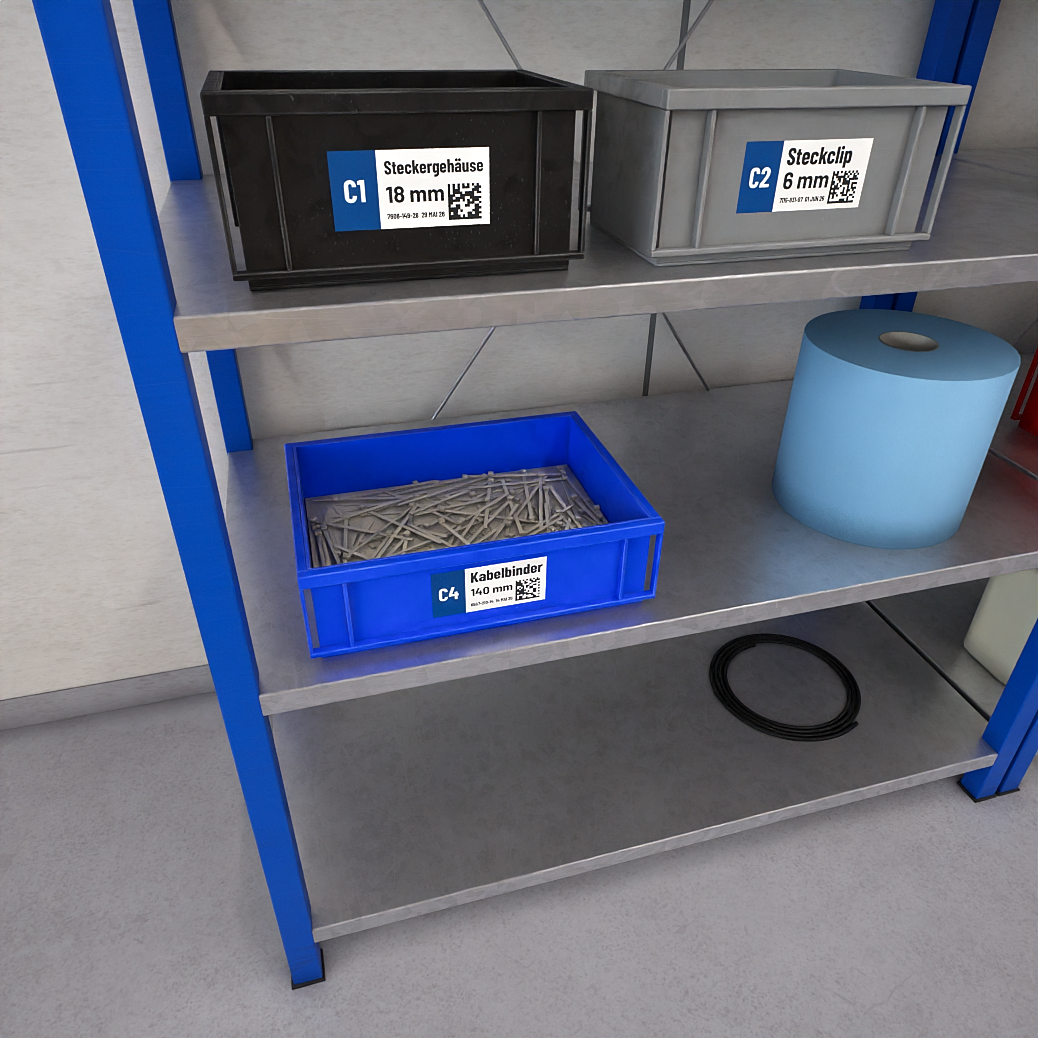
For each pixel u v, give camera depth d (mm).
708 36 1206
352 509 1050
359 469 1076
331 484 1076
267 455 1262
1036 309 1670
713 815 1226
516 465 1143
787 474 1131
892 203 777
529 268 722
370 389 1352
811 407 1056
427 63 1121
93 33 508
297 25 1056
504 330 1363
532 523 1029
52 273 1128
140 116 1060
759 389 1509
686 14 1183
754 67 1249
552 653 917
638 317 1421
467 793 1252
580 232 710
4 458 1243
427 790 1256
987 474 1248
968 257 792
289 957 1079
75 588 1392
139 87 1043
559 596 927
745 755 1324
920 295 1568
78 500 1311
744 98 674
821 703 1425
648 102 690
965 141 1419
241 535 1075
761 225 752
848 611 1643
